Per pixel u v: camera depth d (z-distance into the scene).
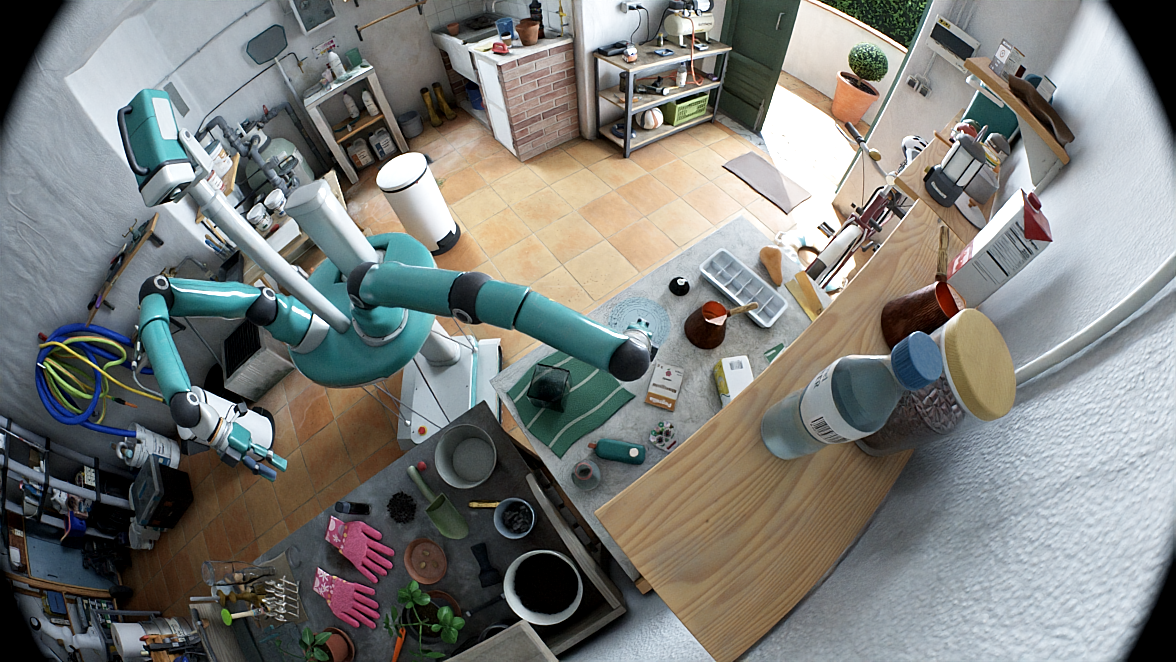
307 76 1.887
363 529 0.750
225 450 0.453
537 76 2.002
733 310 0.815
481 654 0.262
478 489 0.808
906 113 1.355
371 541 0.740
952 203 0.562
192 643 0.724
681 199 2.309
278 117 1.967
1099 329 0.090
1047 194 0.281
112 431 0.983
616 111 2.534
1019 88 0.239
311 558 0.721
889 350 0.380
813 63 2.938
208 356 1.674
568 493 0.762
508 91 1.984
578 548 0.652
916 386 0.163
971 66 0.292
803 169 2.464
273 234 1.381
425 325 0.927
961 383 0.186
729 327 0.910
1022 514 0.112
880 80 2.228
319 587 0.678
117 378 1.072
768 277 0.971
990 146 0.628
